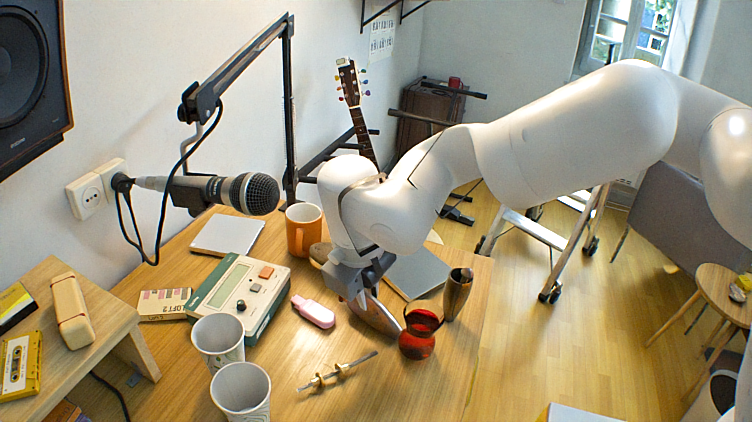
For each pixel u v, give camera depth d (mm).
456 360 640
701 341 1530
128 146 698
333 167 462
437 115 2555
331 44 1432
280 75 1167
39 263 510
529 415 1273
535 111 282
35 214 523
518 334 1621
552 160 271
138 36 635
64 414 414
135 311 466
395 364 628
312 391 573
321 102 1497
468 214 2439
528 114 288
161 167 805
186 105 430
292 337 661
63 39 309
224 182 438
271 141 1230
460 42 2675
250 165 1153
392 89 2382
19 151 292
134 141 710
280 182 1360
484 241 1976
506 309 1752
